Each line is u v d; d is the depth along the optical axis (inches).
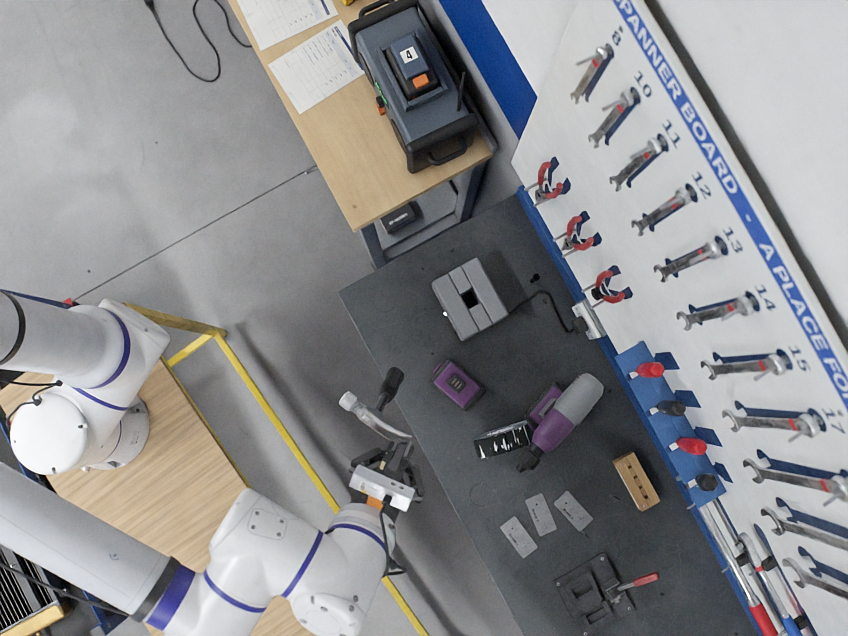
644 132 35.95
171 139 104.79
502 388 67.27
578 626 65.48
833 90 23.96
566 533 66.46
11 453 69.18
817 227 28.72
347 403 46.36
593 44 36.17
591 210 49.26
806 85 25.09
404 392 67.24
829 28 22.67
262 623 65.05
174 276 103.55
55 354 46.60
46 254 103.73
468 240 68.12
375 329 67.60
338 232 103.96
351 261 103.70
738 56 27.88
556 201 55.67
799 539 43.55
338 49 69.20
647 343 52.45
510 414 67.13
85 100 105.15
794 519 42.76
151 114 105.02
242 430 102.21
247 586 37.26
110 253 103.75
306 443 102.11
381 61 61.69
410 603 100.76
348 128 68.77
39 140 104.78
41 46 105.68
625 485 66.53
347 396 46.41
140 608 36.51
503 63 54.68
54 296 103.36
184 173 104.48
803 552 43.96
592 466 66.84
